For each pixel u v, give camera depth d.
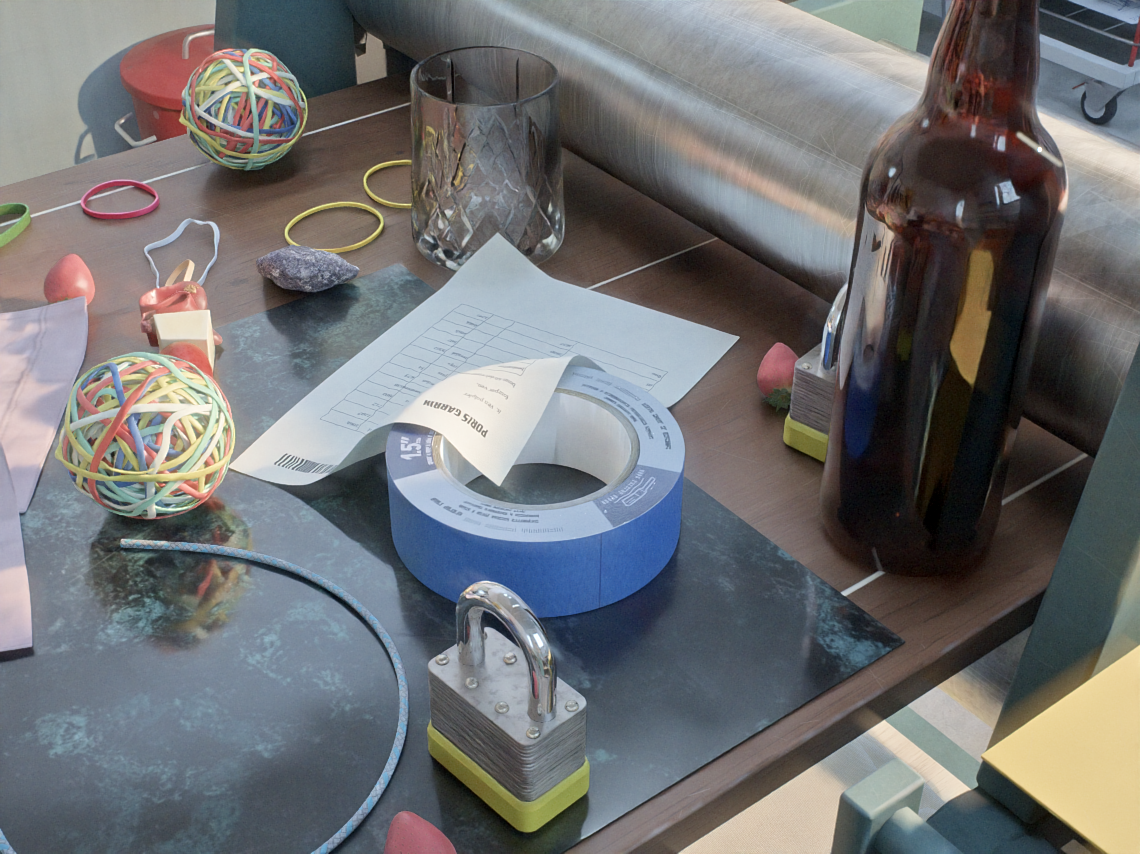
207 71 0.872
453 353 0.753
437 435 0.636
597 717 0.563
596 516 0.594
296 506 0.659
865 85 0.707
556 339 0.766
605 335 0.769
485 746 0.515
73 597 0.612
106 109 2.358
